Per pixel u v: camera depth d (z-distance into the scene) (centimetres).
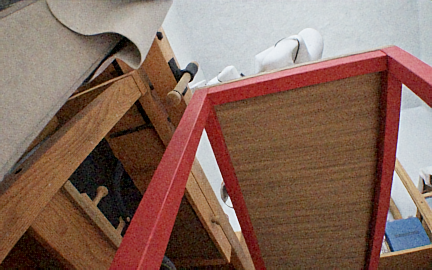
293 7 233.1
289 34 247.3
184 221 92.8
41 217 36.5
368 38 234.1
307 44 92.6
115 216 62.8
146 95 73.4
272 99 59.5
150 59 67.5
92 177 59.8
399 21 219.5
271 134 64.8
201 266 130.6
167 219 30.6
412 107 262.3
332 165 66.9
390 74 48.2
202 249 101.1
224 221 105.6
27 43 17.5
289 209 78.7
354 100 56.2
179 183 35.6
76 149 44.3
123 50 27.7
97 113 51.5
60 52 20.4
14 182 32.6
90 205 46.1
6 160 14.6
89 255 42.9
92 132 49.0
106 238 47.1
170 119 79.1
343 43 241.8
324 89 56.1
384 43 233.5
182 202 87.1
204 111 53.4
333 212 76.4
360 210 74.2
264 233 87.2
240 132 66.0
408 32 222.9
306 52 84.4
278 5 234.4
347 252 86.4
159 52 66.0
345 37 238.0
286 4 232.8
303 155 66.7
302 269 96.3
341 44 242.6
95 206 47.2
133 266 23.9
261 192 76.6
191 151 42.2
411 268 115.6
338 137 62.0
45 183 37.0
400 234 121.3
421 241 113.0
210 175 243.9
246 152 69.3
